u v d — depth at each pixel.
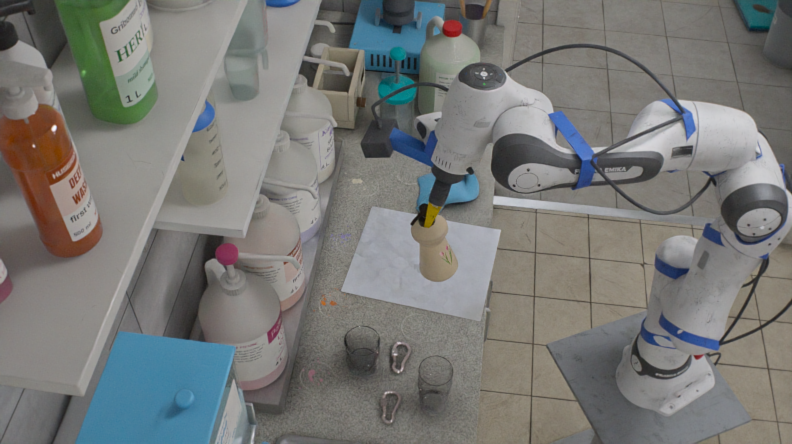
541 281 3.102
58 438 1.167
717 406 1.831
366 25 2.500
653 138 1.259
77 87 1.029
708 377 1.870
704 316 1.521
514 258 3.173
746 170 1.323
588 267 3.147
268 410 1.740
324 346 1.858
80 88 1.027
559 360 1.909
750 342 2.927
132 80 0.941
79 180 0.802
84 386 0.767
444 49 2.227
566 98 3.785
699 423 1.803
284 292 1.820
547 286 3.087
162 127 0.981
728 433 2.694
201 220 1.308
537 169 1.229
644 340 1.719
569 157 1.235
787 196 1.315
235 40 1.612
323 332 1.883
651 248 3.210
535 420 2.726
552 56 3.985
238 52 1.587
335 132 2.314
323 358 1.838
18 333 0.789
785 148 3.586
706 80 3.883
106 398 1.128
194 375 1.154
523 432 2.697
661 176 3.466
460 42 2.248
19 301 0.814
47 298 0.817
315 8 1.684
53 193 0.780
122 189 0.915
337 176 2.184
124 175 0.929
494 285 3.089
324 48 2.361
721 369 2.854
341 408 1.757
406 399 1.773
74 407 1.200
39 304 0.812
